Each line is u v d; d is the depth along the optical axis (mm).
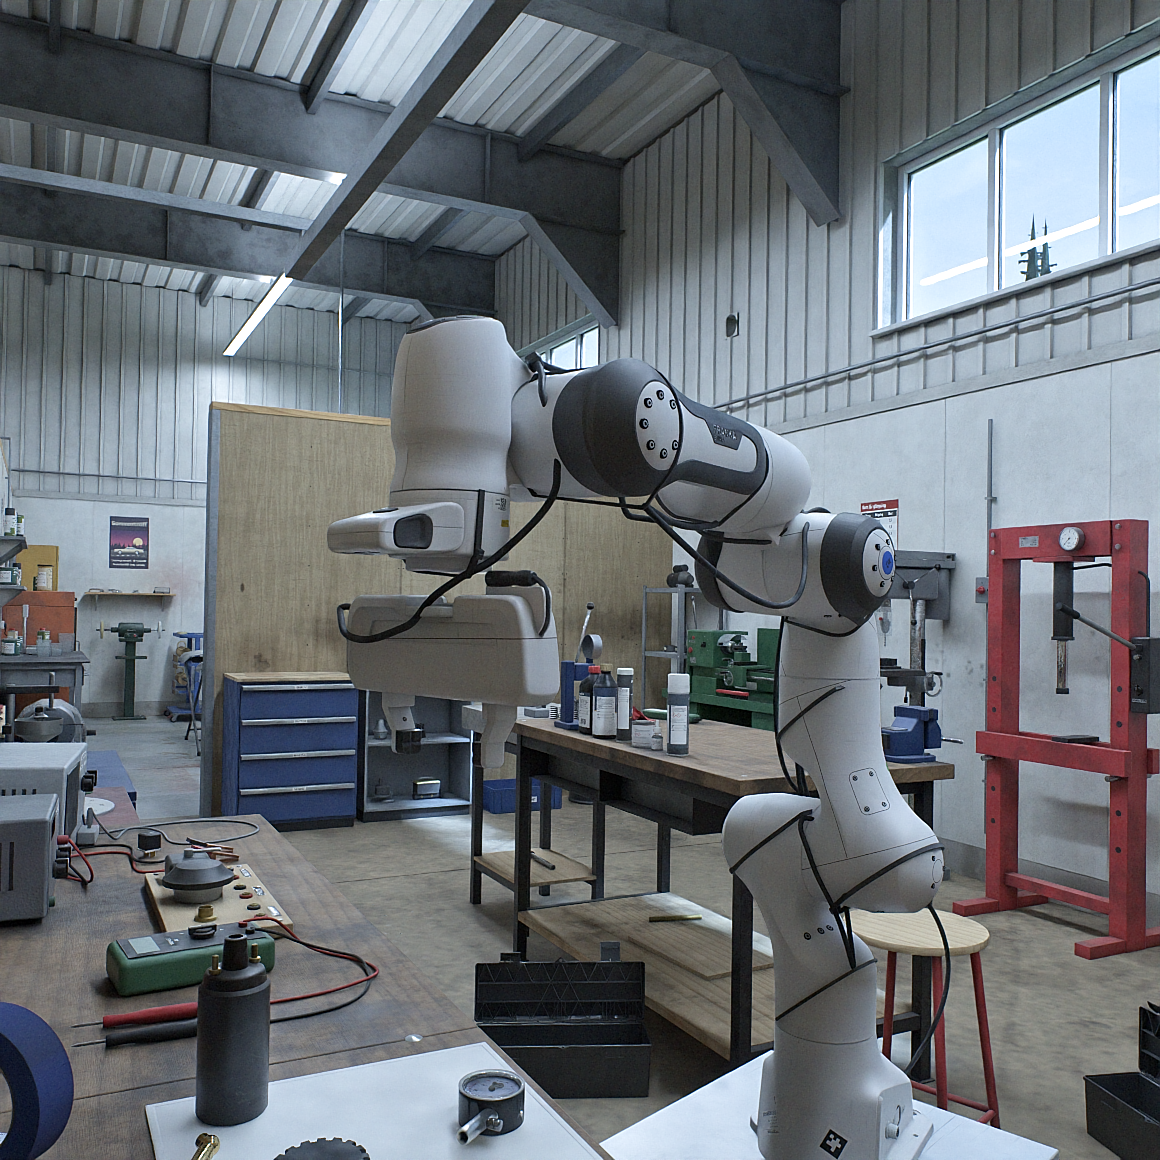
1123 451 4606
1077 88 5024
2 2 6512
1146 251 4516
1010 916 4637
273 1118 869
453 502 730
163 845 1845
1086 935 4379
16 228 9072
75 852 1783
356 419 6775
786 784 2727
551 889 4958
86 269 11756
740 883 2699
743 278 7181
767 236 6932
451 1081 942
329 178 7637
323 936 1354
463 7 6453
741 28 5985
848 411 6170
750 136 7121
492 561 741
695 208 7734
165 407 12347
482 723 4524
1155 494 4469
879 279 5992
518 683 694
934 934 2324
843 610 1056
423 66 7160
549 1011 3018
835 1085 1115
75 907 1464
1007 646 4740
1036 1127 2729
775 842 1158
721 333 7400
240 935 888
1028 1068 3084
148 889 1525
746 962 2702
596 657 3773
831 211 6198
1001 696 4721
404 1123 864
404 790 6896
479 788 4700
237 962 873
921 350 5625
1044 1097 2900
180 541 12395
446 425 731
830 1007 1118
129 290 12177
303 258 3417
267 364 12887
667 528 793
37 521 11710
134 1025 1060
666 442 755
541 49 6918
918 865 1072
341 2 6415
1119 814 4192
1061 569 4484
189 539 12442
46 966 1227
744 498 936
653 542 7798
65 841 1541
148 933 1355
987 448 5270
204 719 6358
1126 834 4164
